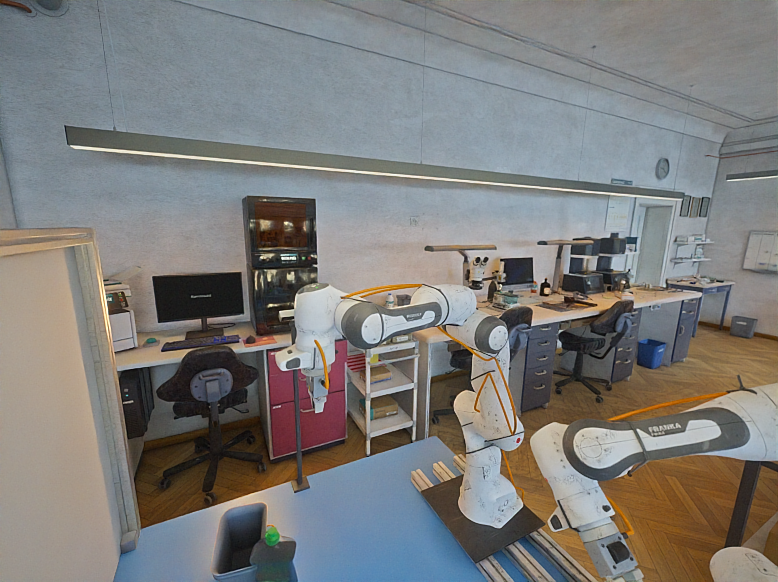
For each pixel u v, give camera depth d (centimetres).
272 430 236.6
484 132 351.6
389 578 95.9
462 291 90.1
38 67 199.9
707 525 199.9
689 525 199.8
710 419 52.8
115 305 197.5
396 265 332.9
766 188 533.6
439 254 353.7
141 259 239.2
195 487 224.9
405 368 281.9
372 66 287.7
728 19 263.7
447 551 104.0
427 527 112.2
